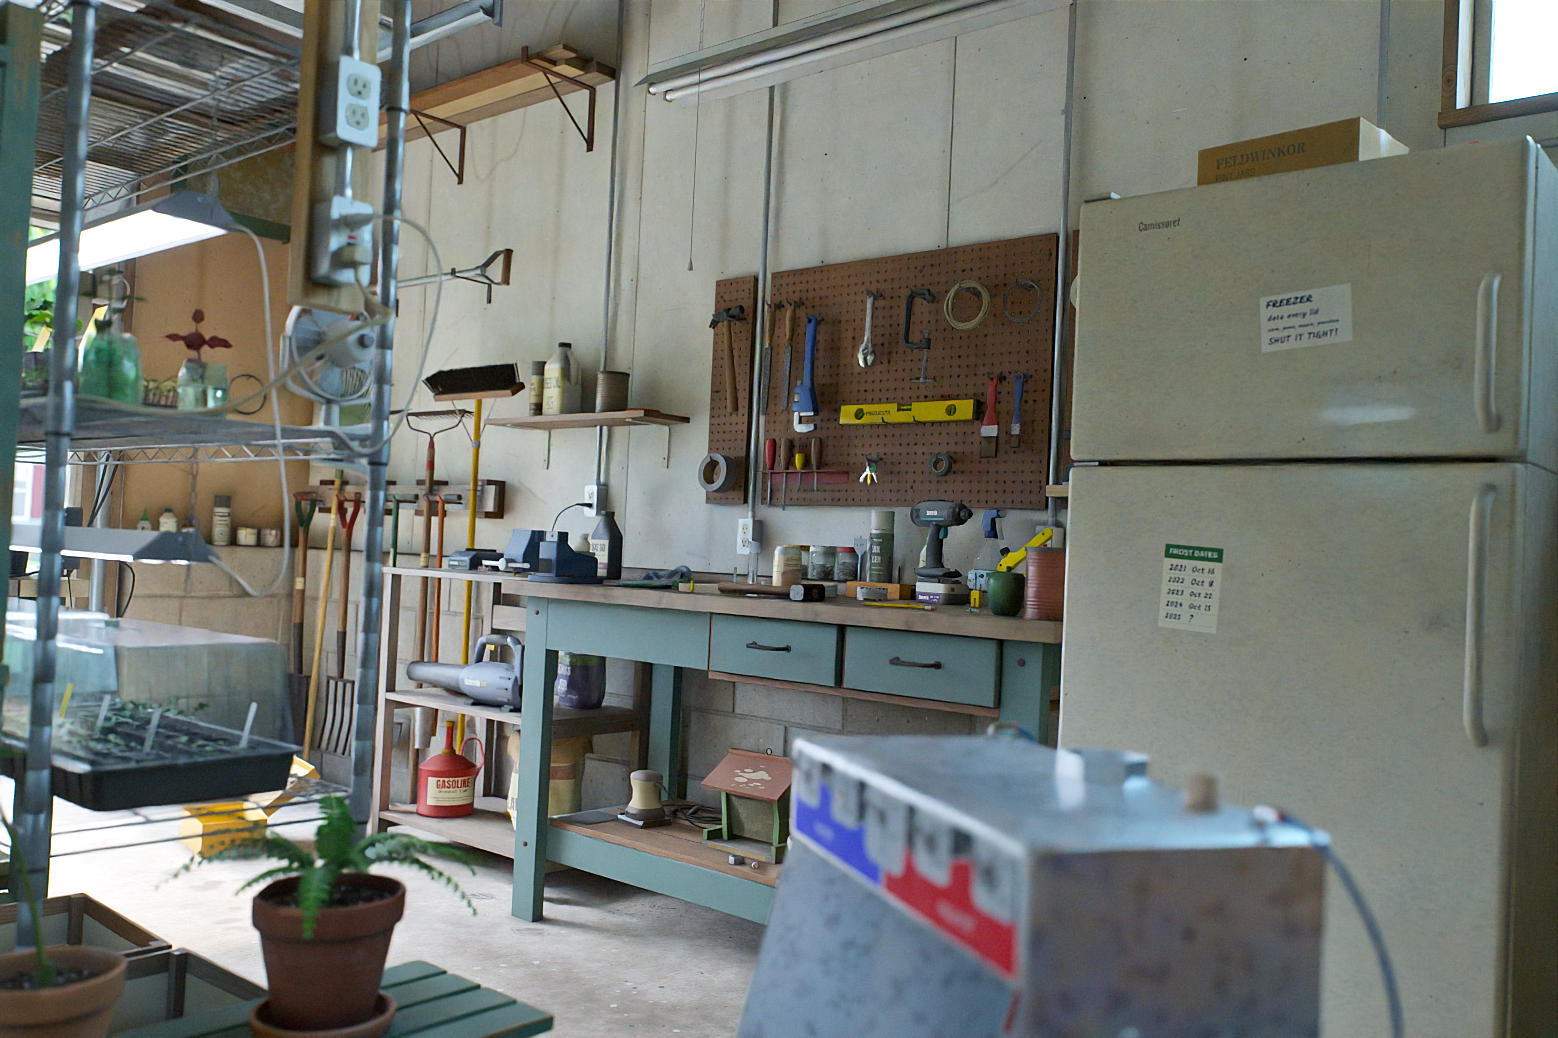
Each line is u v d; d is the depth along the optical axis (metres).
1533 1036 1.974
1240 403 2.071
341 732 5.065
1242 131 2.918
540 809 3.373
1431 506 1.880
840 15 3.070
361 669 1.809
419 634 4.677
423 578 4.682
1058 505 3.175
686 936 3.302
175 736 1.872
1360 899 0.822
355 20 1.646
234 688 5.174
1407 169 1.924
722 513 3.916
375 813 4.077
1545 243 1.919
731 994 2.887
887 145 3.574
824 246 3.704
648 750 3.934
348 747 5.026
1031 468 3.202
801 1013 1.223
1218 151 2.365
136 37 1.706
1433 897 1.853
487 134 4.794
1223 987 0.843
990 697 2.477
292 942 1.475
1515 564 1.810
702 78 3.372
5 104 1.458
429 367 4.966
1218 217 2.110
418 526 4.962
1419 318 1.903
